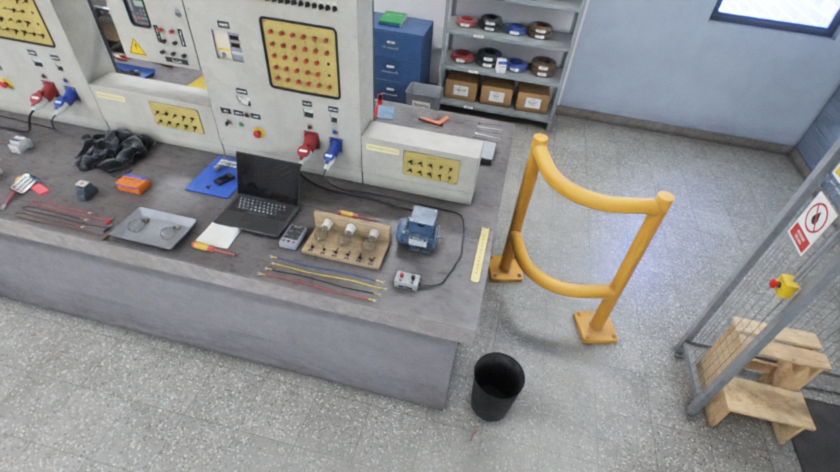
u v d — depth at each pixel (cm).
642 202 220.8
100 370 248.3
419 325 188.2
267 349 245.5
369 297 190.8
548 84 440.6
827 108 432.2
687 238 365.2
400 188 243.1
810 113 443.9
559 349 280.1
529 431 241.5
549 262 334.0
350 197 237.3
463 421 242.8
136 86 245.2
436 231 206.5
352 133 226.2
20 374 243.3
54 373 245.1
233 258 200.8
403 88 462.0
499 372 249.6
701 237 367.4
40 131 259.3
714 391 236.1
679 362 279.8
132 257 203.2
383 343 216.0
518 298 307.1
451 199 240.2
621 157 446.2
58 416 229.1
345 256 204.0
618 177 420.7
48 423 226.3
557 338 285.9
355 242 210.9
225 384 247.8
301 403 243.3
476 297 195.1
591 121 494.9
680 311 309.4
